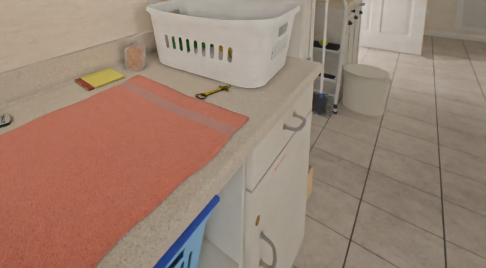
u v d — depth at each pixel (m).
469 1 3.917
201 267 0.762
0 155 0.604
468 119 2.127
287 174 0.936
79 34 1.010
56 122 0.721
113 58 1.102
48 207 0.471
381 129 2.046
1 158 0.594
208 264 0.769
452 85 2.666
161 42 1.074
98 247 0.400
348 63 2.644
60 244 0.408
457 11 4.011
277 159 0.847
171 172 0.536
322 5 2.469
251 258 0.759
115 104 0.801
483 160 1.711
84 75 1.011
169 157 0.578
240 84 0.880
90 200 0.481
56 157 0.591
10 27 0.837
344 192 1.519
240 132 0.658
